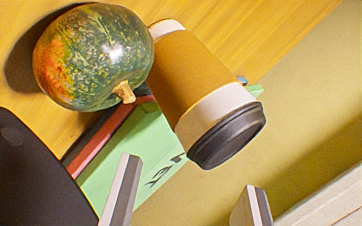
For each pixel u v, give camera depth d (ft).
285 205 2.323
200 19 1.121
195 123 0.884
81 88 0.717
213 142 0.869
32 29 0.749
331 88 2.111
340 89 2.087
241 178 2.460
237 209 0.537
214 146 0.870
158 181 2.028
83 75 0.704
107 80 0.727
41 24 0.752
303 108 2.203
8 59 0.778
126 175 0.468
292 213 2.148
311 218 2.723
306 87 2.182
